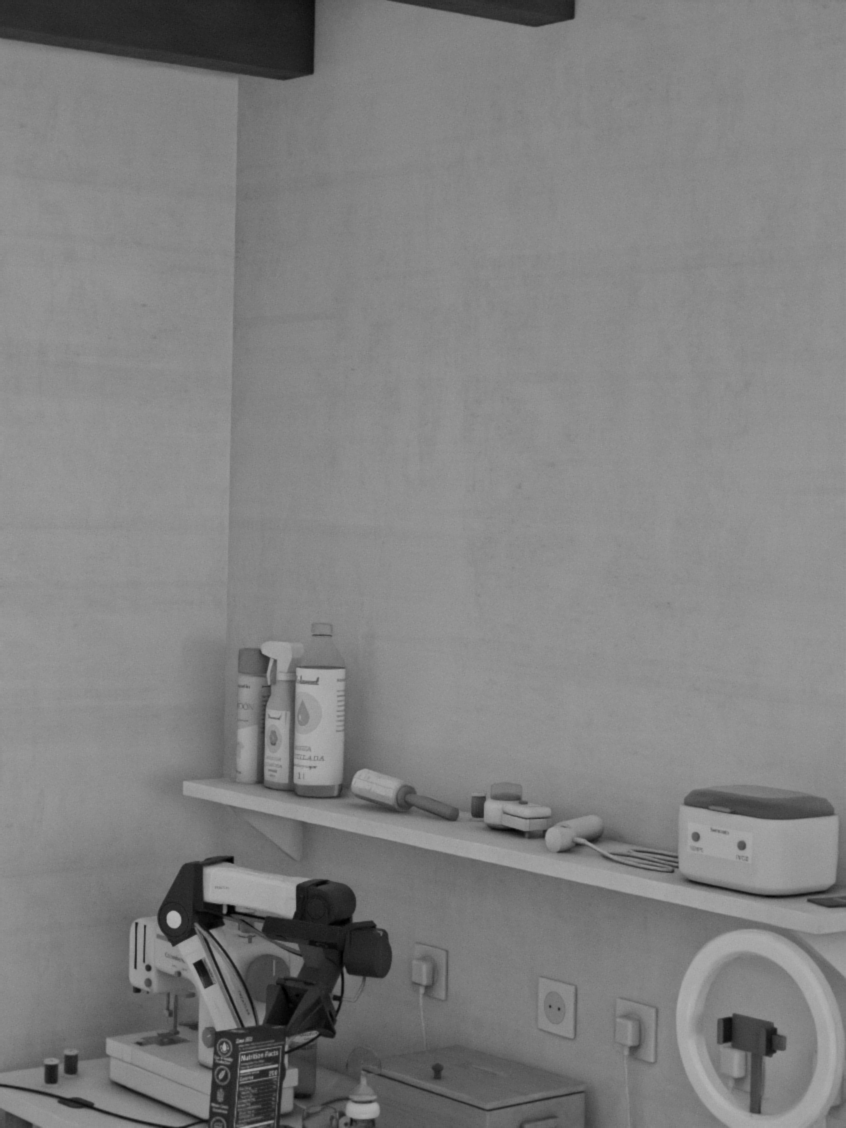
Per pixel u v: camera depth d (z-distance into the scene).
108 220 4.260
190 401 4.381
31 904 4.218
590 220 3.643
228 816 4.443
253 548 4.377
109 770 4.306
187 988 4.004
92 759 4.283
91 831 4.288
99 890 4.303
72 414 4.231
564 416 3.690
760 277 3.358
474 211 3.866
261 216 4.357
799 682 3.299
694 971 2.991
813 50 3.278
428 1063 3.696
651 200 3.535
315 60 4.221
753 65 3.369
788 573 3.315
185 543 4.387
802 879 3.111
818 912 3.005
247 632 4.393
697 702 3.458
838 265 3.242
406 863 4.009
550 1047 3.716
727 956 2.956
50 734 4.229
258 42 4.147
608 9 3.610
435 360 3.947
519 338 3.776
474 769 3.865
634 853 3.434
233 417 4.430
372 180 4.086
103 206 4.253
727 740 3.409
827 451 3.258
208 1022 3.821
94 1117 3.811
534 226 3.747
